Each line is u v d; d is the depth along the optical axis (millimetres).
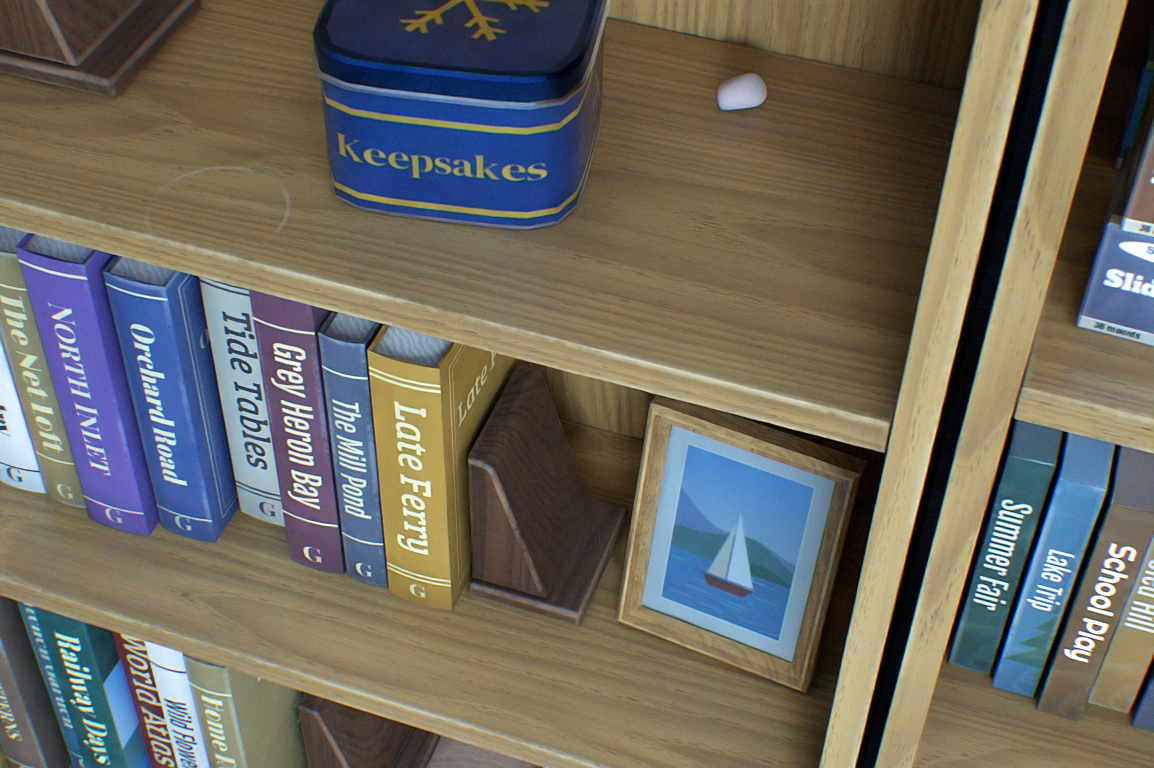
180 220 842
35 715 1312
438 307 800
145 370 1032
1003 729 1017
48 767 1354
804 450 975
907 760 900
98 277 990
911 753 895
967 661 1043
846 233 845
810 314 802
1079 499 912
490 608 1101
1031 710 1028
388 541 1071
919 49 928
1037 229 649
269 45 955
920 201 865
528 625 1091
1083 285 760
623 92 928
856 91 934
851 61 948
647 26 978
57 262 974
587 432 1215
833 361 779
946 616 814
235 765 1230
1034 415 720
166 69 936
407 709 1046
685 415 992
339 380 985
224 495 1130
